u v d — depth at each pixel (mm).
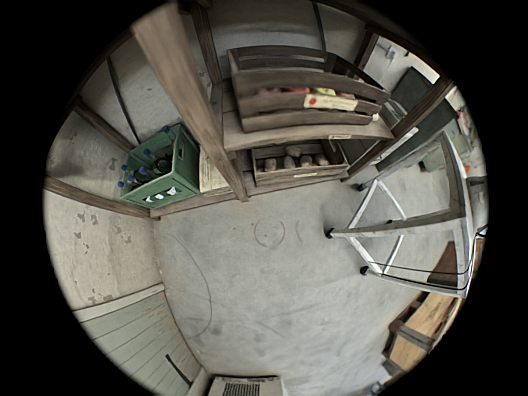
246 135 274
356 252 665
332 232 617
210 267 651
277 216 728
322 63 272
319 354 454
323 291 611
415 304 409
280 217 727
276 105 206
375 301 554
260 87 160
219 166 332
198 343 480
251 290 621
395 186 784
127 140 433
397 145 491
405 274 581
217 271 647
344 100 198
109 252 290
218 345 490
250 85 153
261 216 728
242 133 275
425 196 765
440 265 454
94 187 251
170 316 506
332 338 497
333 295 599
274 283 633
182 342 437
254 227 713
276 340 518
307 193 762
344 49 234
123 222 437
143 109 338
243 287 625
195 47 195
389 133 301
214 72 300
